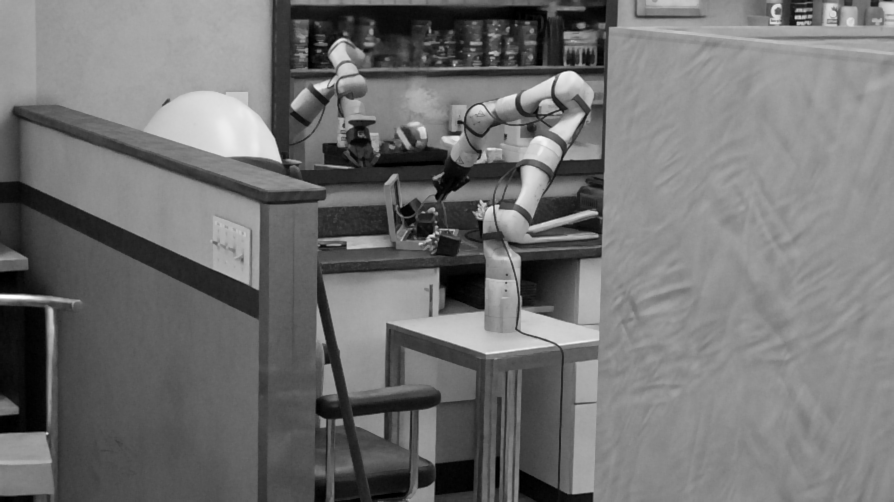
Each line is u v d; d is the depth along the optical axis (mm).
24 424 5291
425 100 6101
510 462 5703
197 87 5796
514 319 5336
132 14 5677
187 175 4365
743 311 2784
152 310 4626
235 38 5826
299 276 3997
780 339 2716
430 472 4846
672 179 2918
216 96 5308
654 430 2994
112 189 4847
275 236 3961
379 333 5707
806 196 2641
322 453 4851
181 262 4430
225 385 4223
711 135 2824
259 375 4041
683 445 2937
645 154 2967
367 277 5663
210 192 4243
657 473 2997
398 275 5706
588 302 6005
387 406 4668
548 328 5399
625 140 3021
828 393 2630
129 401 4815
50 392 4172
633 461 3040
